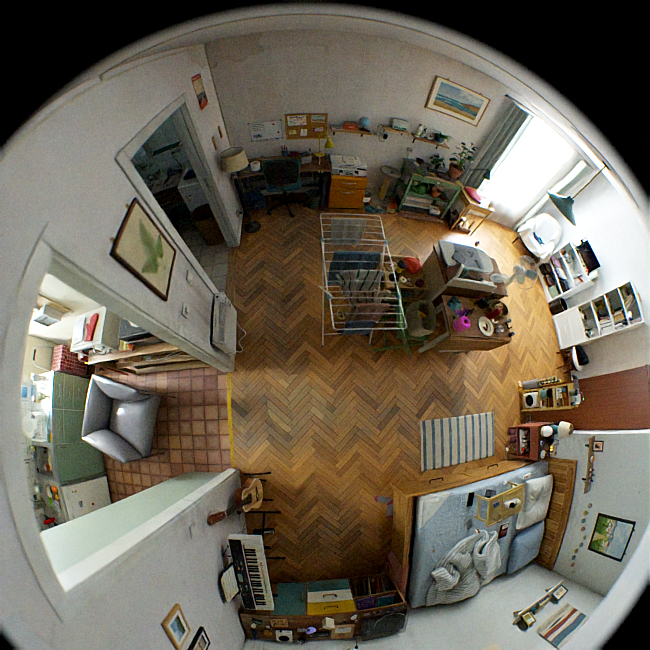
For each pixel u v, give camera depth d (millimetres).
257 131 1613
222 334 1890
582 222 1292
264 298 2565
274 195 2752
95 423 1773
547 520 1649
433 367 2486
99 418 1804
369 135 1697
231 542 1537
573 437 1516
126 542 689
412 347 2509
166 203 2094
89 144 257
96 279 590
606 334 1447
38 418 1412
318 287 2579
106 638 284
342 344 2510
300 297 2565
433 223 2715
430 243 2669
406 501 1888
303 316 2542
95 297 671
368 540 2290
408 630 1413
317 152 1997
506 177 1666
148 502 1320
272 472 2375
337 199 2493
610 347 1518
